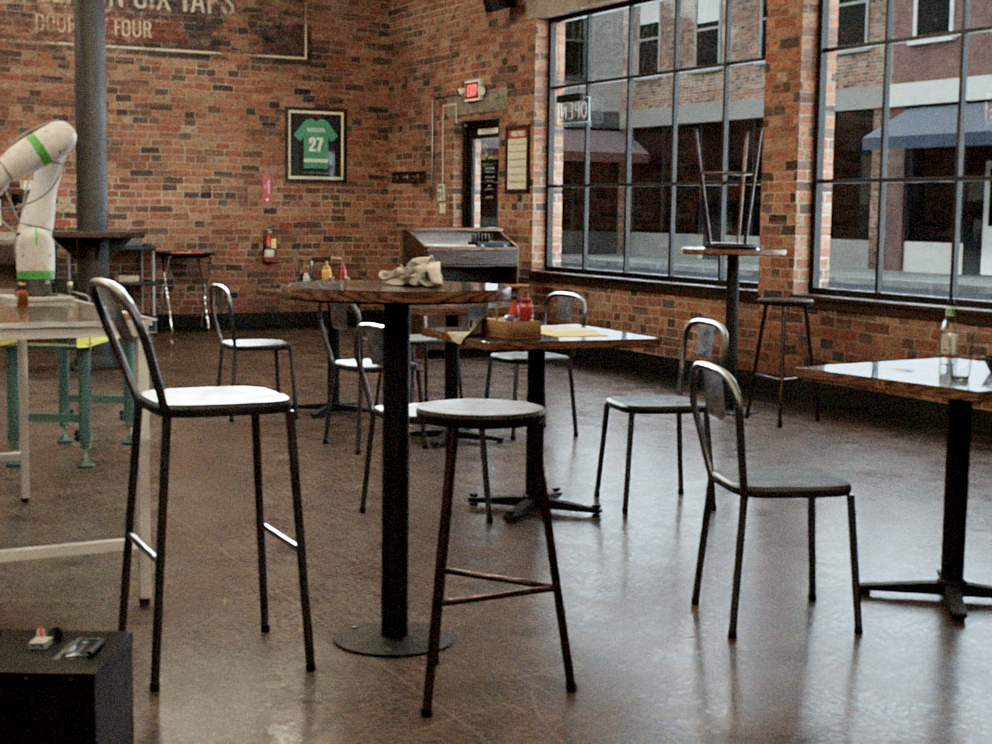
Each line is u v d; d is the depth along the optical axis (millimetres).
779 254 9326
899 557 5585
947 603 4850
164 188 15467
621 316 12295
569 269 13297
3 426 8573
